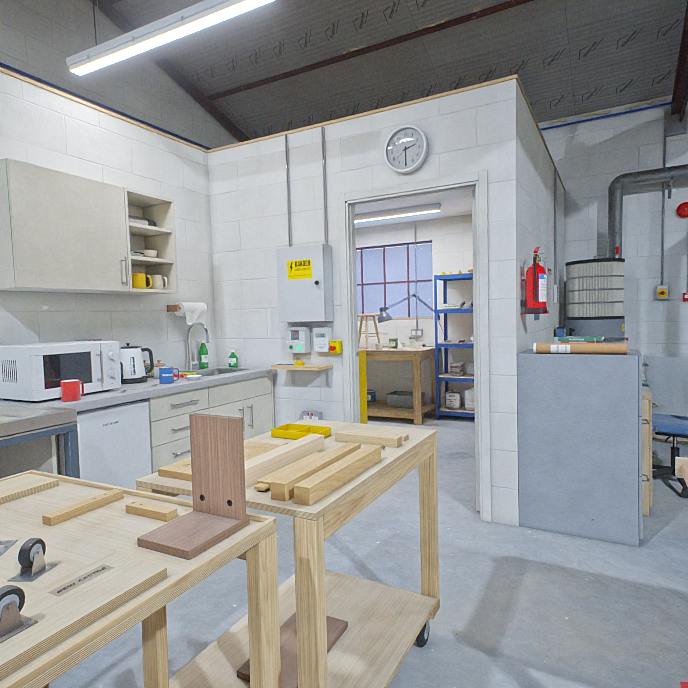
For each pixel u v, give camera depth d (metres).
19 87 2.728
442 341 6.209
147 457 2.731
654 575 2.428
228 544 0.985
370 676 1.544
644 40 4.500
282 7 4.577
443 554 2.668
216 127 6.060
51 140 2.873
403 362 6.594
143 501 1.269
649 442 3.094
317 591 1.168
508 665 1.835
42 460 2.338
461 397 6.255
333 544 2.815
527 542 2.785
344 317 3.451
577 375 2.794
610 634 2.000
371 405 6.316
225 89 5.718
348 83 5.391
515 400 2.957
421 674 1.798
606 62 4.765
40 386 2.380
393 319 6.699
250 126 6.315
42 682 0.664
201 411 3.117
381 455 1.615
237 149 3.813
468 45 4.741
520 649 1.918
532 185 3.460
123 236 2.926
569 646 1.932
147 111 5.176
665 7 4.187
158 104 5.300
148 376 3.058
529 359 2.907
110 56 2.852
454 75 5.113
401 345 6.216
